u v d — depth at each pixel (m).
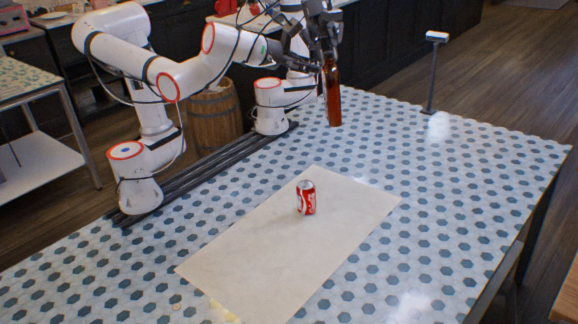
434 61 1.841
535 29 5.342
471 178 1.527
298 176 1.608
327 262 1.232
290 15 1.658
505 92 3.877
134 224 1.433
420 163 1.629
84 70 4.106
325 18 1.106
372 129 1.877
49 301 1.178
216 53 1.011
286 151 1.767
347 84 3.807
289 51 1.110
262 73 3.036
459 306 1.078
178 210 1.482
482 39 5.155
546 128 3.294
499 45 4.936
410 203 1.432
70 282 1.232
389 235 1.309
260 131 1.849
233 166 1.697
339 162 1.671
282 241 1.317
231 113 2.997
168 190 1.560
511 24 5.582
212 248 1.312
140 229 1.410
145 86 1.359
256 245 1.310
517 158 1.615
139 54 1.066
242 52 1.028
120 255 1.312
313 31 1.172
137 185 1.398
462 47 4.962
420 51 4.684
